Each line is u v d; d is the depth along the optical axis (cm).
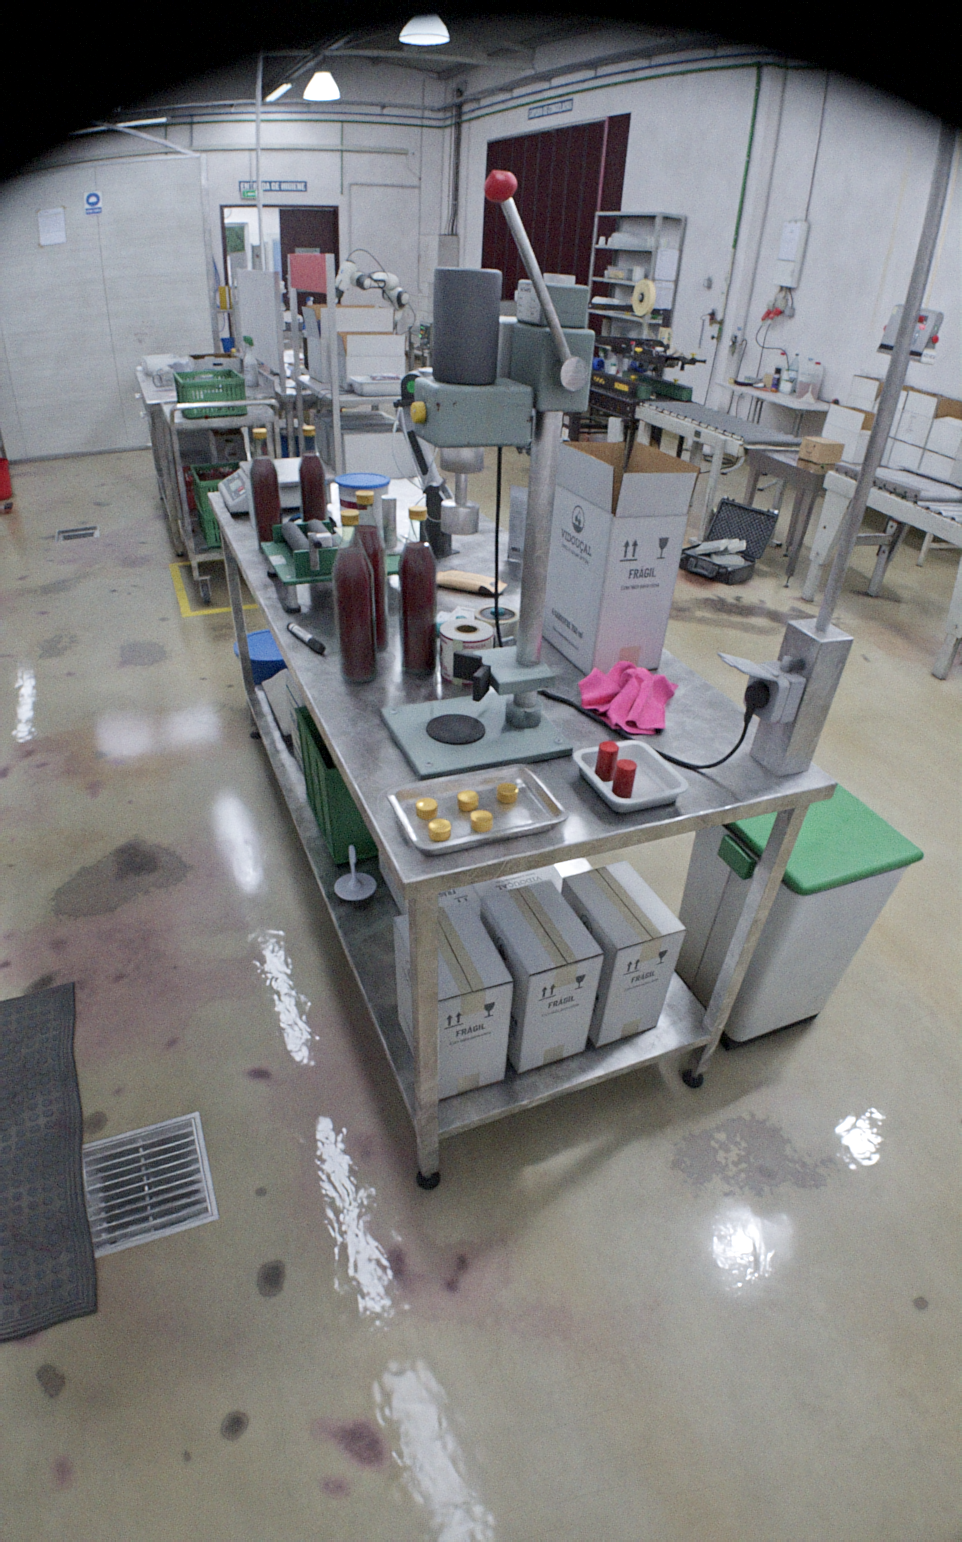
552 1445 127.8
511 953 147.4
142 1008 192.5
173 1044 185.1
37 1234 146.6
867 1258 156.7
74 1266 142.8
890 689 368.4
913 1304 149.4
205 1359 133.5
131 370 610.8
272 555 171.2
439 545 196.9
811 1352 141.8
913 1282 152.9
